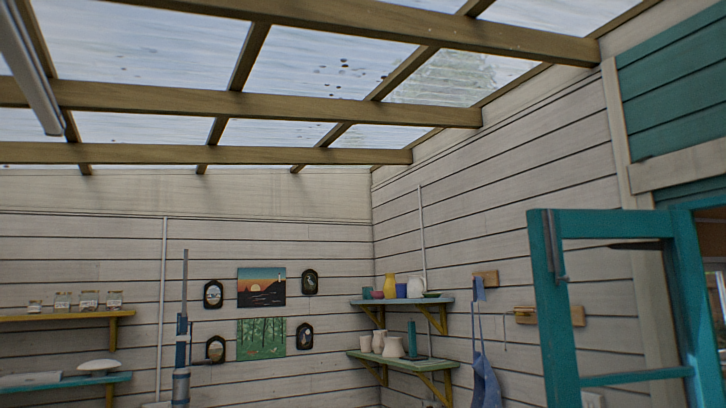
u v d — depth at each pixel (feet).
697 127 4.447
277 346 9.281
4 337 7.490
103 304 8.177
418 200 8.984
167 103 5.358
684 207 4.521
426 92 26.650
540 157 6.222
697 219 8.327
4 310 7.557
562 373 3.727
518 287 6.476
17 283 7.714
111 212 8.502
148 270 8.576
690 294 4.226
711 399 4.056
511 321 6.568
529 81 6.532
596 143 5.449
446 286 8.020
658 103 4.802
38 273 7.850
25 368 7.528
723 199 4.217
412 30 4.327
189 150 7.479
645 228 4.244
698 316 4.200
